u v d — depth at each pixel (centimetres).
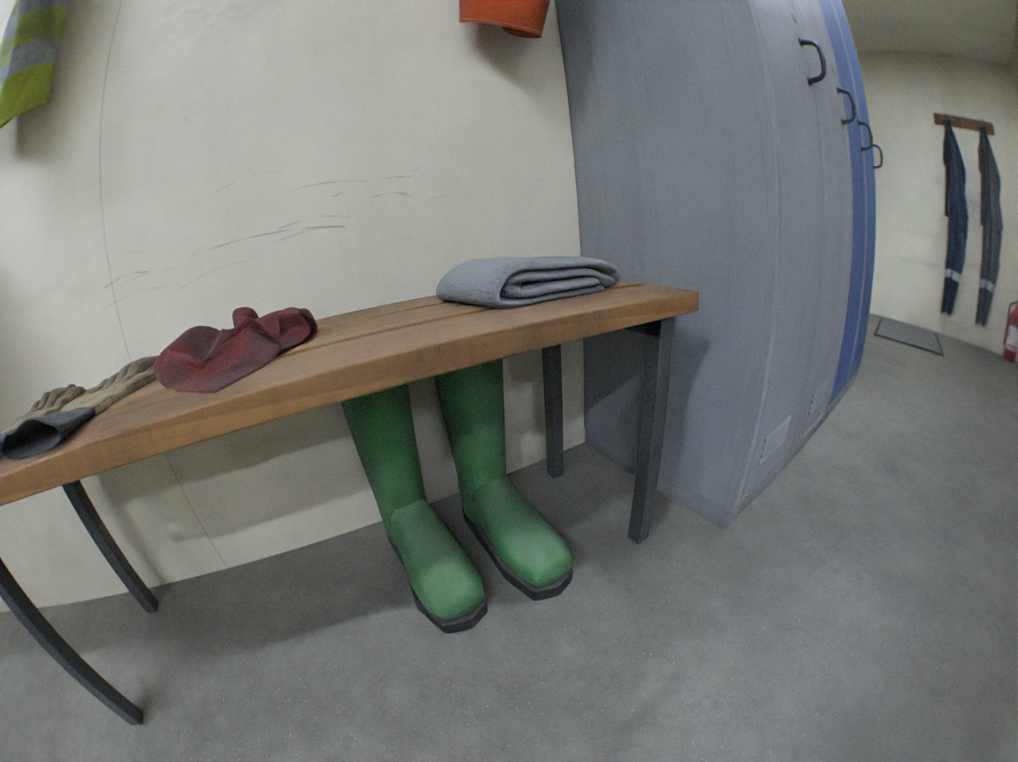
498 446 62.7
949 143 98.8
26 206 22.4
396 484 57.5
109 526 44.4
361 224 57.2
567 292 47.1
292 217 51.2
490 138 62.7
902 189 160.9
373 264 60.4
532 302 44.2
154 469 48.7
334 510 69.6
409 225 61.3
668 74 45.2
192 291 46.2
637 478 59.6
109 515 44.3
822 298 58.4
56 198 26.4
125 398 28.0
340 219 55.2
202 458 53.5
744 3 27.8
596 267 49.9
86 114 24.2
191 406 23.4
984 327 123.8
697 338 59.4
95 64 20.5
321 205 52.9
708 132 44.3
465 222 66.0
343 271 58.2
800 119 39.4
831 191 51.8
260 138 44.0
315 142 48.7
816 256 51.7
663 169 54.3
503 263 43.7
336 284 58.3
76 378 37.1
